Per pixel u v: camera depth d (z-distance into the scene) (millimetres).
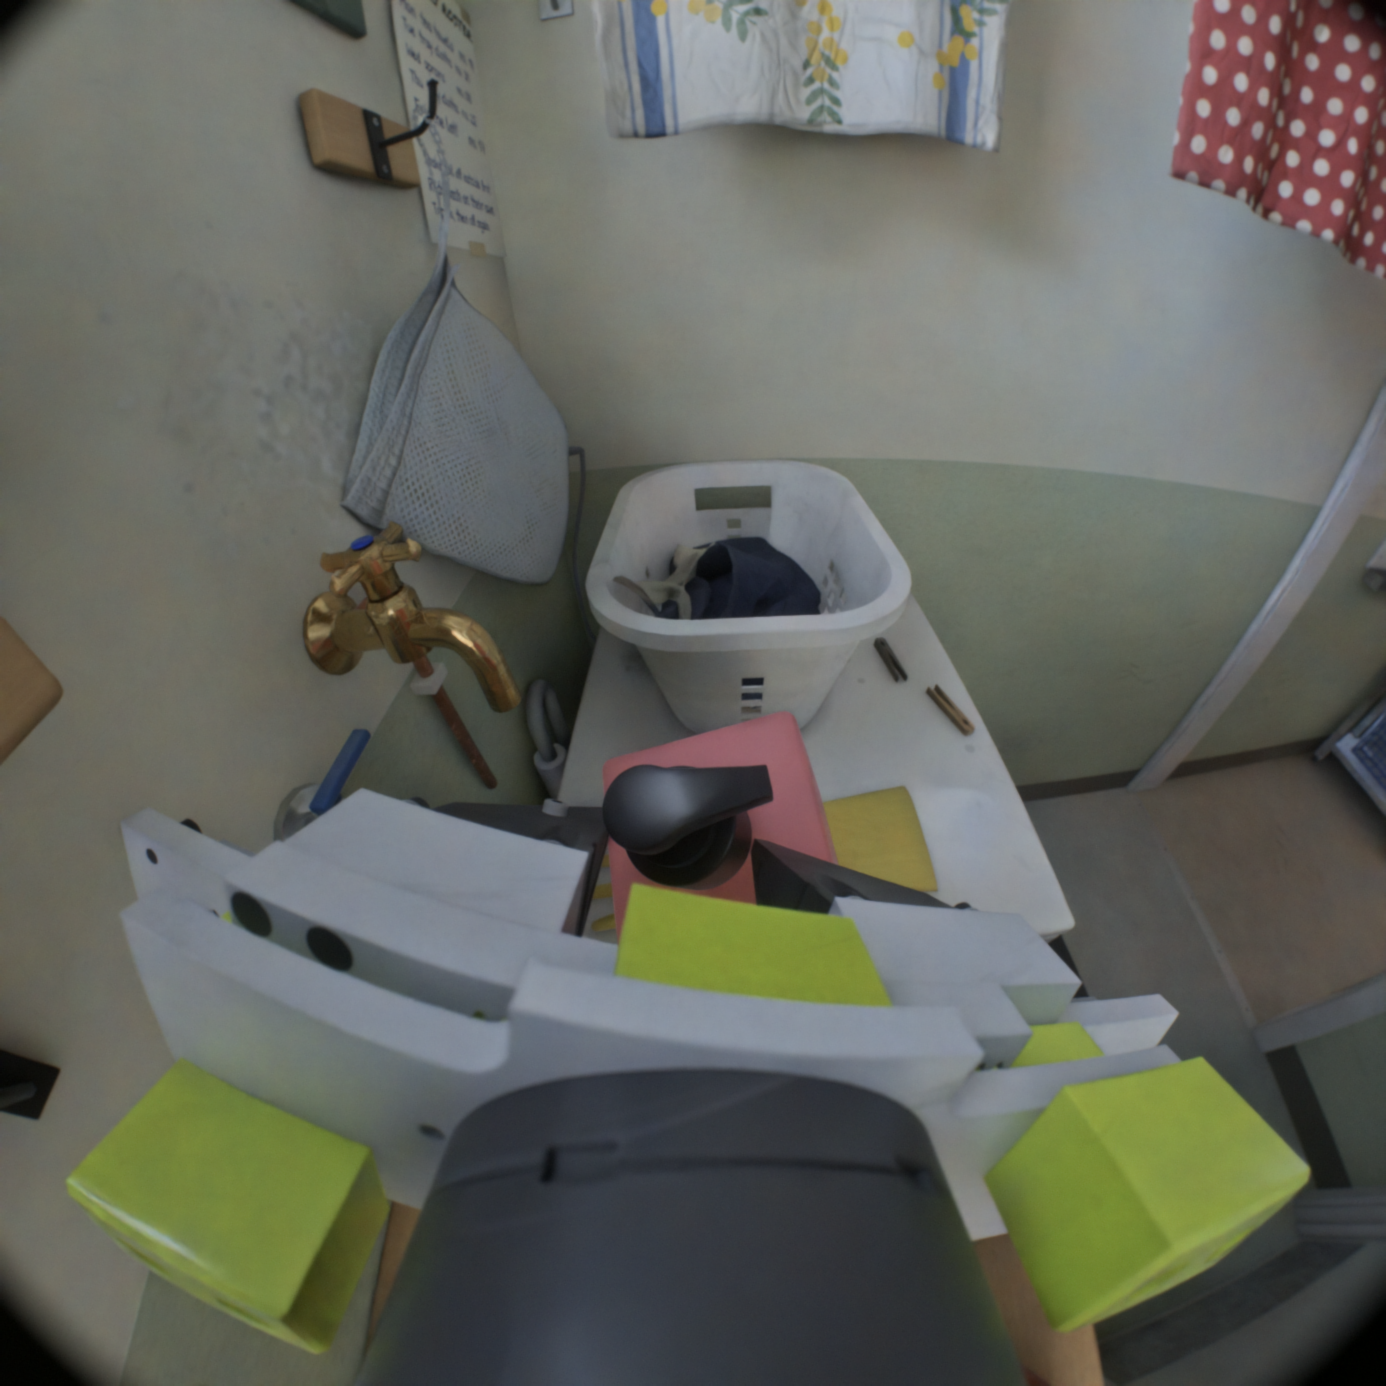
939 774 476
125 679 137
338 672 269
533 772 612
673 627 362
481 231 418
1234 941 872
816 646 361
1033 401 592
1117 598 820
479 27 301
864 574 472
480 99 358
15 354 77
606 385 609
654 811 106
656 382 608
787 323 552
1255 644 852
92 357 106
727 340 570
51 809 101
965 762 484
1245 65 132
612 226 473
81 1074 85
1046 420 609
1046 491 686
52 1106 70
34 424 90
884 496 713
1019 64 307
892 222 458
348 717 285
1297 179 180
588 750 534
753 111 295
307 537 248
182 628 166
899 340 557
